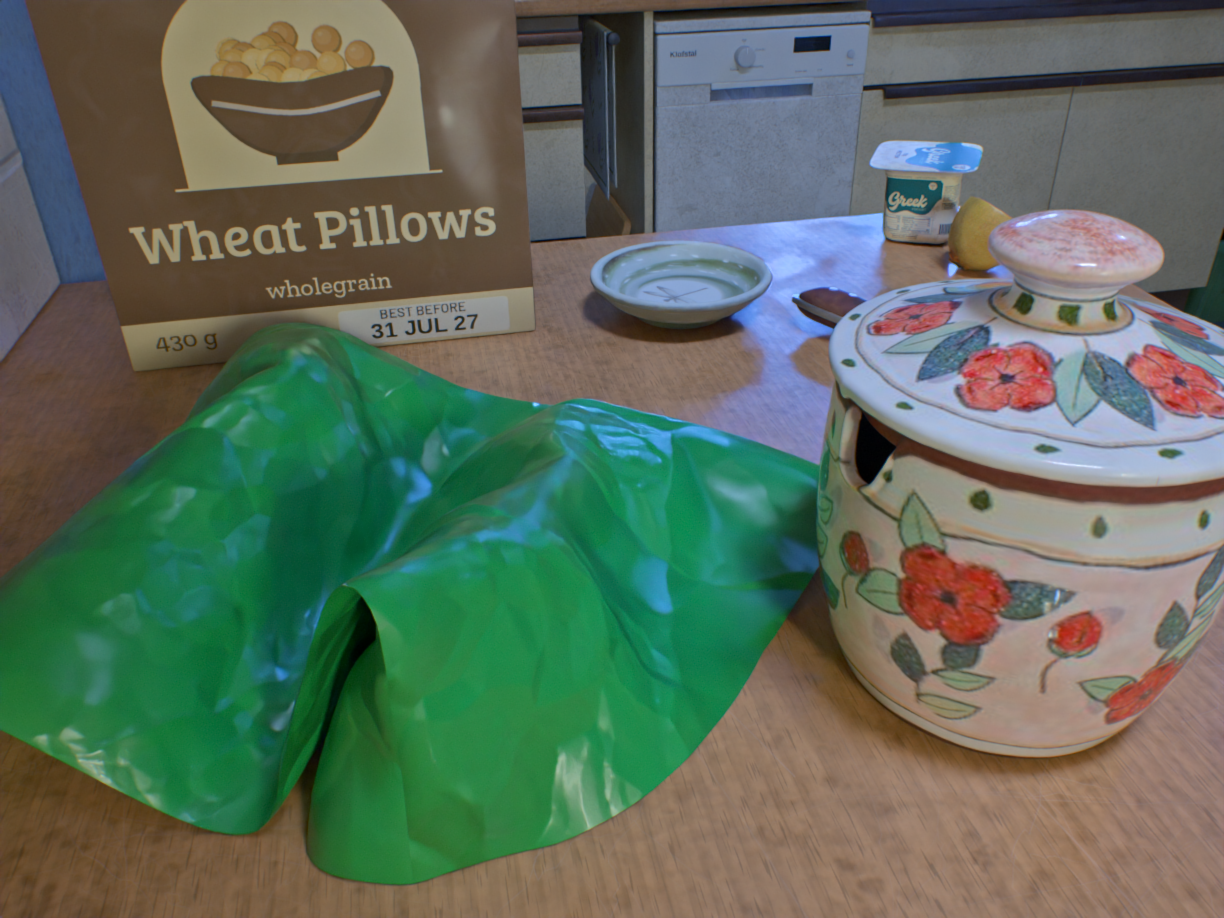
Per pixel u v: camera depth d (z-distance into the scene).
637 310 0.496
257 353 0.346
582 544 0.287
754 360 0.481
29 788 0.265
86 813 0.257
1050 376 0.224
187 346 0.482
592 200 2.547
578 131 2.003
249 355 0.352
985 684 0.243
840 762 0.267
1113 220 0.232
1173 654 0.238
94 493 0.390
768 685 0.292
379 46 0.434
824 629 0.313
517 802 0.239
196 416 0.303
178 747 0.257
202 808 0.253
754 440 0.375
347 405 0.355
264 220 0.461
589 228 2.529
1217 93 2.248
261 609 0.293
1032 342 0.231
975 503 0.221
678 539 0.335
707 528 0.344
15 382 0.477
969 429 0.218
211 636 0.275
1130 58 2.164
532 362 0.484
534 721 0.240
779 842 0.246
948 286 0.285
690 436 0.377
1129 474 0.205
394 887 0.237
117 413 0.448
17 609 0.255
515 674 0.235
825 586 0.282
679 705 0.277
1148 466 0.205
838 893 0.233
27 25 0.604
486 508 0.268
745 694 0.289
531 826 0.243
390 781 0.222
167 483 0.285
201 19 0.415
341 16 0.425
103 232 0.448
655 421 0.382
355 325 0.494
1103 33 2.123
